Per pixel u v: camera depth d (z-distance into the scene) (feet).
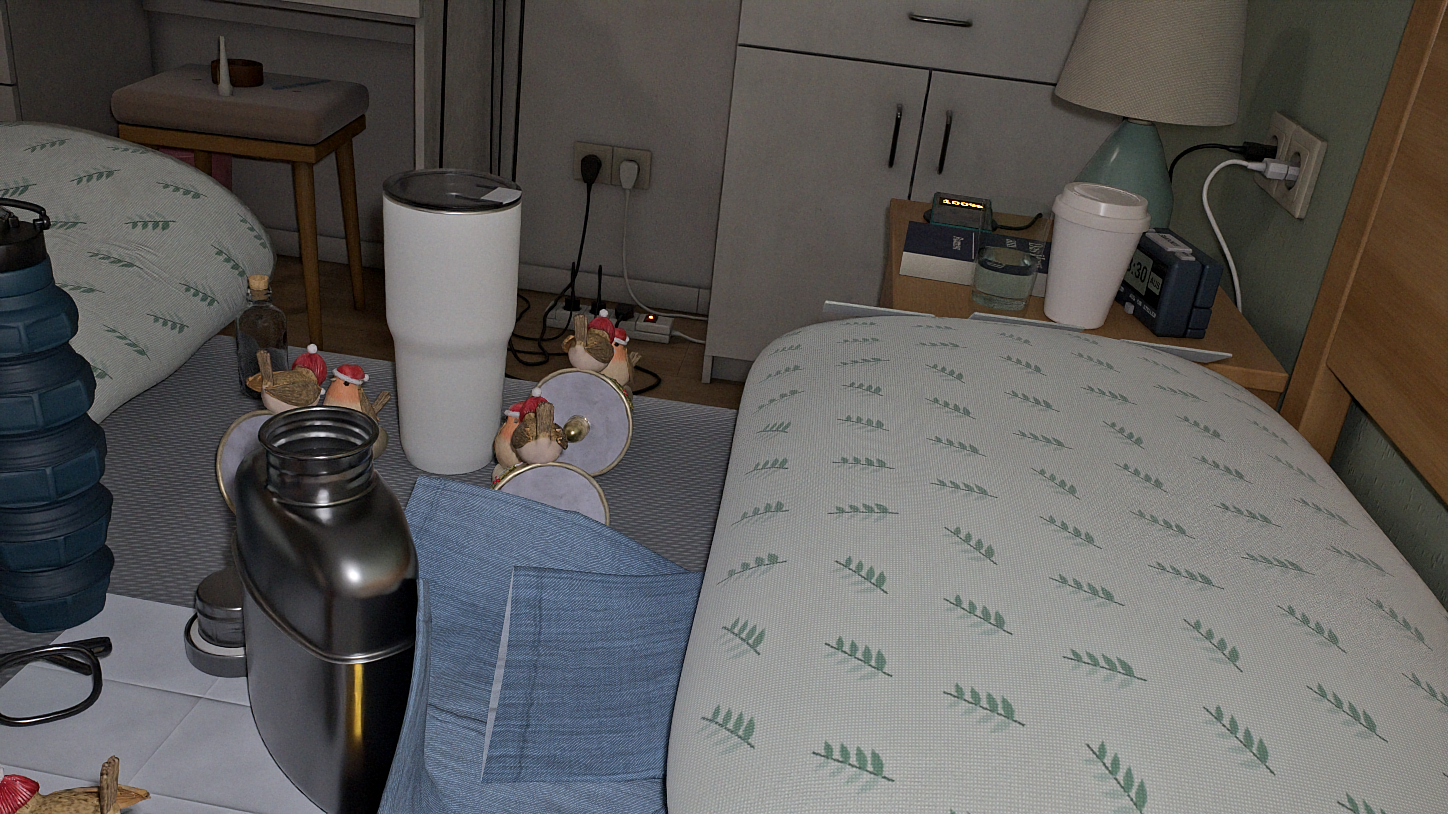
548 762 2.167
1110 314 4.055
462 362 2.936
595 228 8.680
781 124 6.953
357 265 8.059
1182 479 2.400
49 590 2.315
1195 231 5.342
